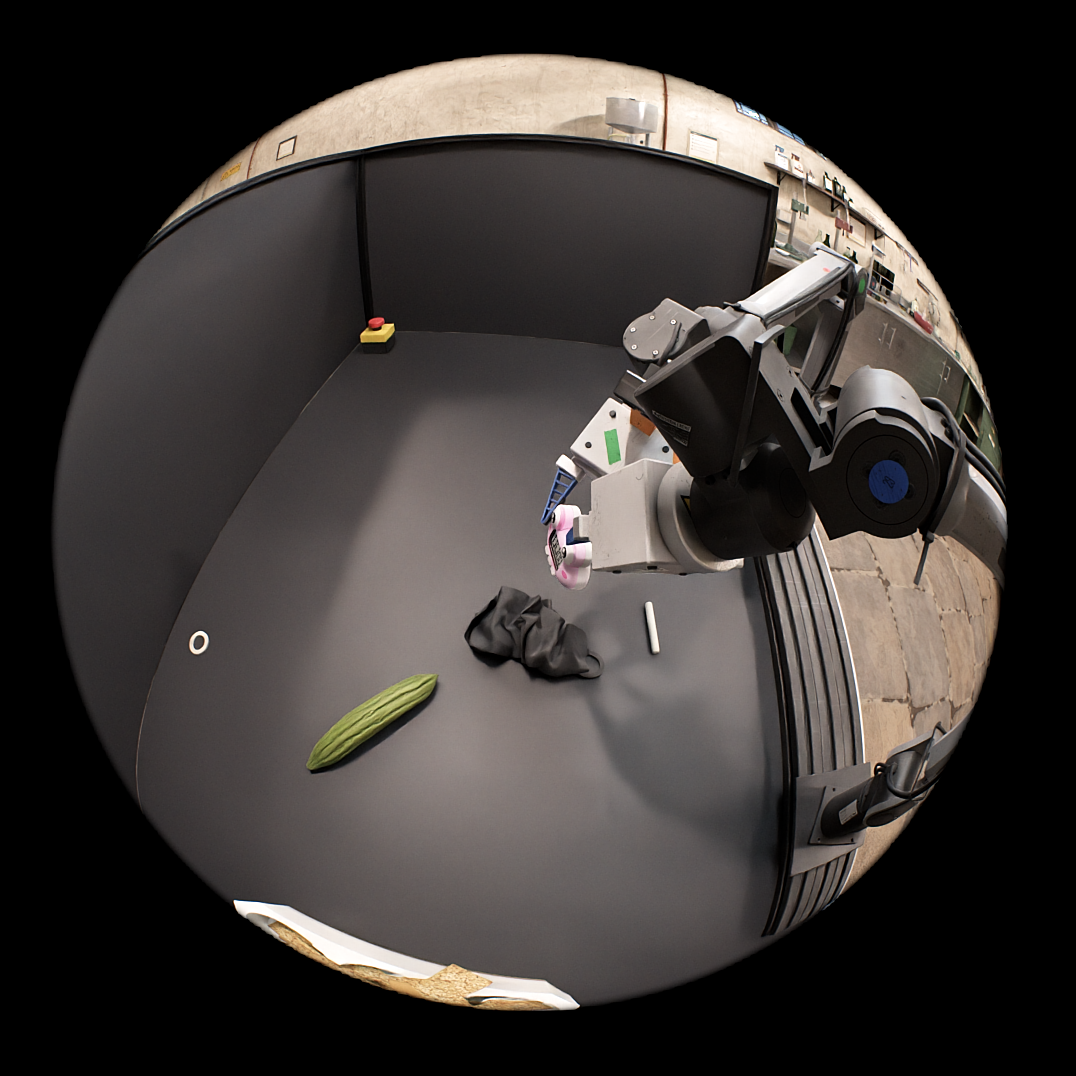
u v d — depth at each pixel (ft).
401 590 2.026
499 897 1.189
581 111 5.955
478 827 1.374
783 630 1.798
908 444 0.424
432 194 2.807
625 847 1.329
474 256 3.226
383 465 2.572
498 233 3.060
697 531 0.807
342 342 3.330
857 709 1.512
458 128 6.471
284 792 1.360
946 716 3.509
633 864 1.281
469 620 1.946
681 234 2.862
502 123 6.369
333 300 2.999
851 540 5.663
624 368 3.457
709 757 1.560
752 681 1.778
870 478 0.493
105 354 0.950
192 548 1.933
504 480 2.524
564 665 1.730
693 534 0.834
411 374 3.263
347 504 2.359
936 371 6.765
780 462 0.694
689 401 0.640
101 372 0.969
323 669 1.738
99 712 0.969
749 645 1.898
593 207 2.813
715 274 3.061
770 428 0.598
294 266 2.334
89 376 0.863
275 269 2.140
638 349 1.216
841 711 1.517
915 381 7.014
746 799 1.425
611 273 3.223
